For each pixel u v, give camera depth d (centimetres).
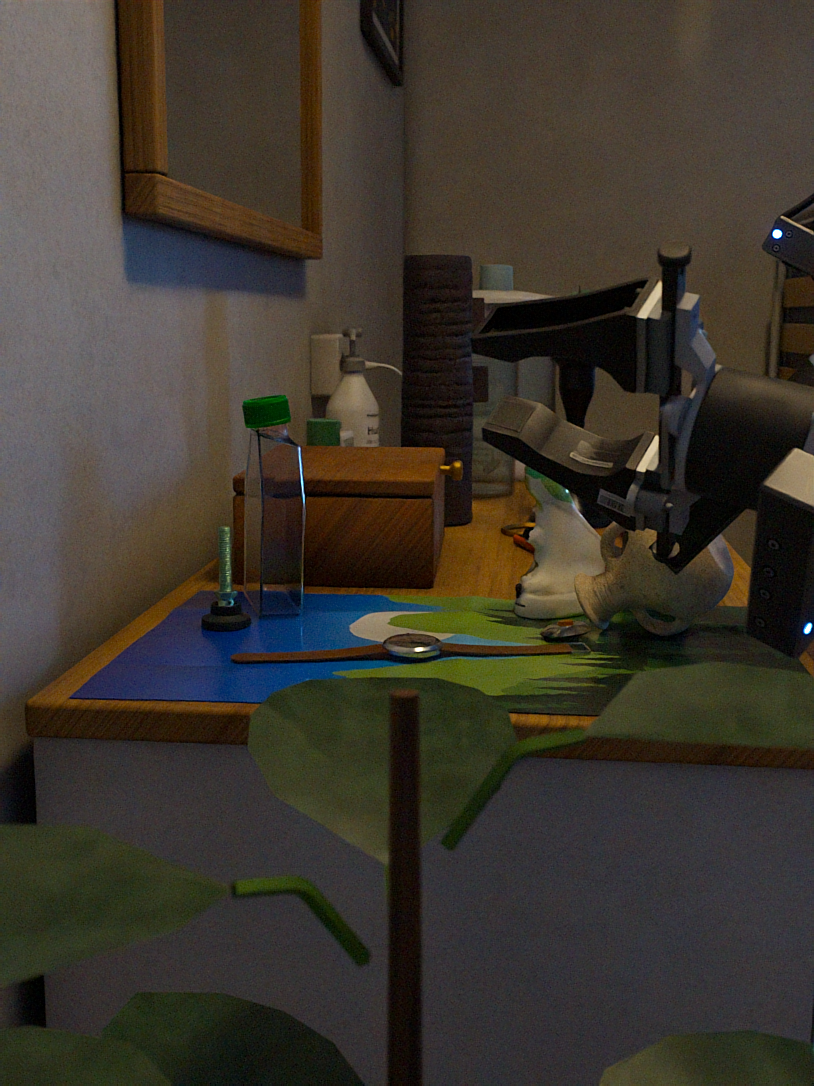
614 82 274.7
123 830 72.7
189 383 109.3
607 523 130.7
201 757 71.4
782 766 66.9
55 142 77.7
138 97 88.7
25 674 75.0
